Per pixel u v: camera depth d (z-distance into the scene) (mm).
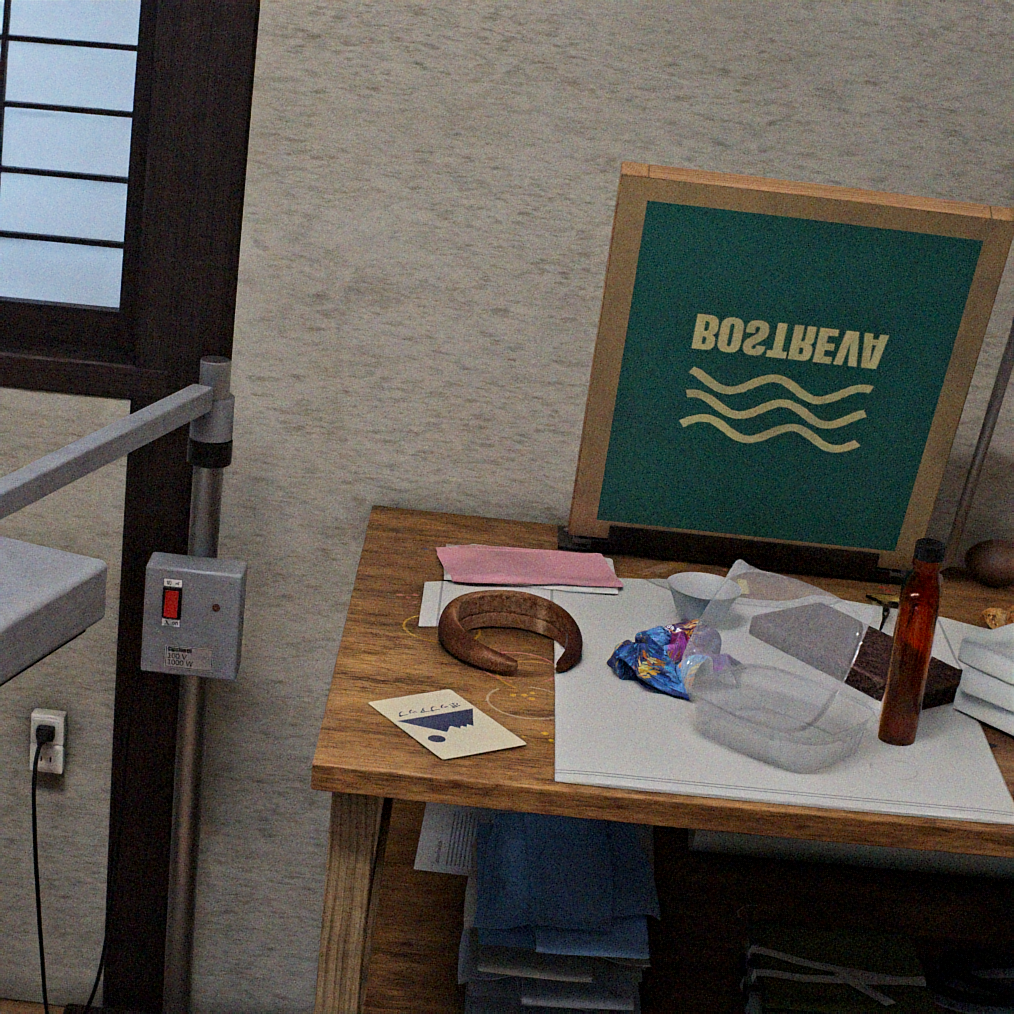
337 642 3050
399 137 2842
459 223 2875
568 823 2692
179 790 2954
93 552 3016
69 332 2987
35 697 3082
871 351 2634
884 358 2641
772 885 2869
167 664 2836
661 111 2828
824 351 2639
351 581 3024
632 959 2514
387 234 2881
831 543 2858
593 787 2235
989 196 2854
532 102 2827
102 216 2963
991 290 2559
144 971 3204
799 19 2789
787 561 2881
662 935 2715
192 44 2804
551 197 2863
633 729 2374
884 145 2836
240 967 3205
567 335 2918
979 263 2534
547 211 2869
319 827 3135
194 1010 3228
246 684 3071
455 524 2943
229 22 2795
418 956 2606
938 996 2589
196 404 2731
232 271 2892
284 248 2888
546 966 2463
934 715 2495
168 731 3088
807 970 2567
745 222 2516
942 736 2440
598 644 2592
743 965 2635
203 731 2936
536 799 2228
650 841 2953
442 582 2729
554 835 2668
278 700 3078
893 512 2814
